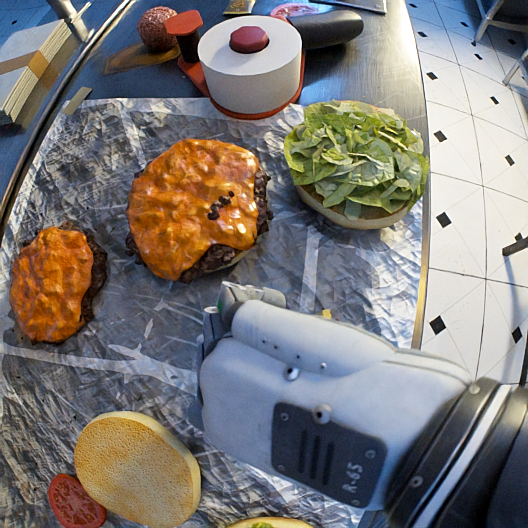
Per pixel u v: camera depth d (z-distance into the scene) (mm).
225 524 186
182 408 213
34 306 218
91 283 228
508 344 971
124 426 188
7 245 257
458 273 1063
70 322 219
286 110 268
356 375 85
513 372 937
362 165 193
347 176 194
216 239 203
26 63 294
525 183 1138
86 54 327
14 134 302
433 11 1500
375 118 211
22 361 228
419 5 1518
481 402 59
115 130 282
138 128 279
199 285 237
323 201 203
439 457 53
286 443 89
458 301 1036
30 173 277
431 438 61
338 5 320
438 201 1140
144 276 242
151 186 216
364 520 179
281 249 240
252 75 219
